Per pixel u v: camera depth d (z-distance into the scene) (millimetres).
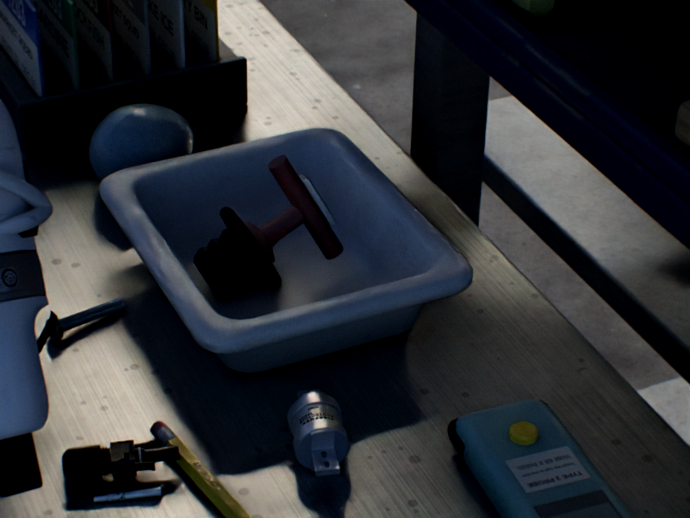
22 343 677
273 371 909
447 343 934
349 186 1011
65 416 873
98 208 1054
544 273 2572
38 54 1077
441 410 882
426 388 898
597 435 866
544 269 2582
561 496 789
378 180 991
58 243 1018
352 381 903
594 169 1542
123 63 1143
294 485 829
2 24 1152
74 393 890
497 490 800
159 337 935
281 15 3375
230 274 944
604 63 854
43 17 1144
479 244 1023
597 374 911
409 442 859
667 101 819
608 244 1431
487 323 951
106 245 1017
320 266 993
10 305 674
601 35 883
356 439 860
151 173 996
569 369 915
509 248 2632
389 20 3362
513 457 813
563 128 825
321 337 904
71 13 1073
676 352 1317
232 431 864
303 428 827
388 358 921
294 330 866
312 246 1012
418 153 1237
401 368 913
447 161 1216
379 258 981
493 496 804
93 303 963
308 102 1182
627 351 2400
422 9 948
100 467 819
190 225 1017
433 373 910
